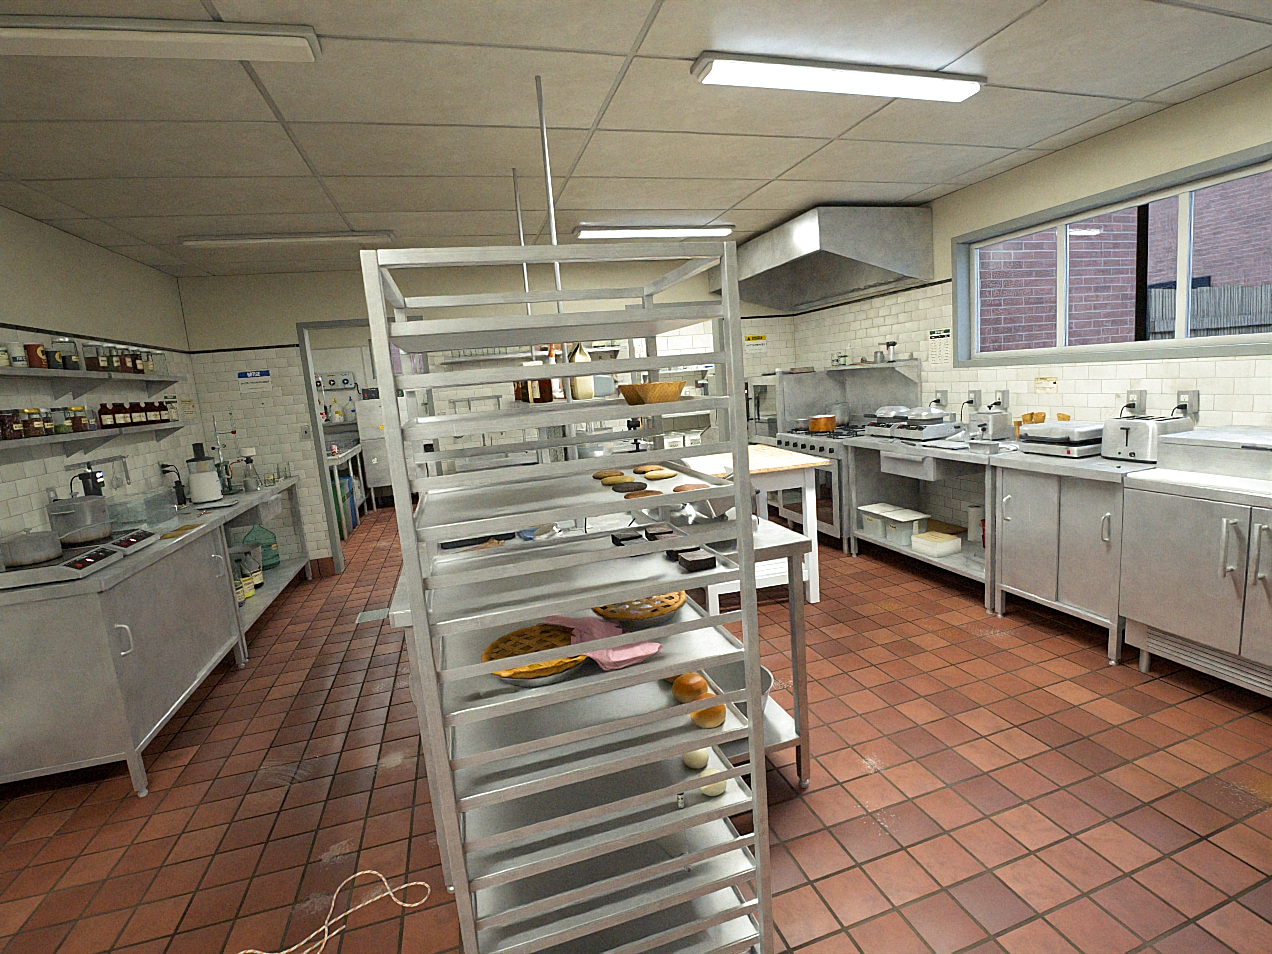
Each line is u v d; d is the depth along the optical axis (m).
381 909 1.712
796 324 6.119
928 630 3.190
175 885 1.845
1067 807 1.870
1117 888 1.566
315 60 1.855
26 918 1.739
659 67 2.097
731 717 1.314
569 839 1.223
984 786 2.002
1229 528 2.152
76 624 2.172
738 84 2.162
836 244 4.053
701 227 4.459
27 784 2.424
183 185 2.760
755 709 1.218
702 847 1.391
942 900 1.590
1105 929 1.456
